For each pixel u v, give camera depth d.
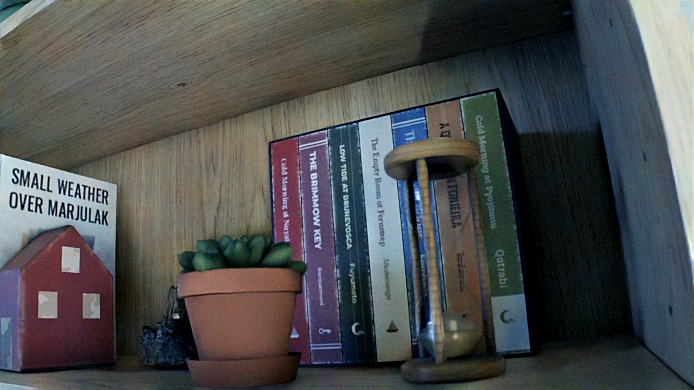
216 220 0.585
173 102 0.544
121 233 0.655
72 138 0.613
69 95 0.498
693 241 0.142
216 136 0.608
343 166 0.395
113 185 0.551
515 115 0.455
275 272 0.294
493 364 0.243
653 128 0.168
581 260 0.408
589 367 0.231
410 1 0.395
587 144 0.422
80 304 0.417
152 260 0.621
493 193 0.342
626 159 0.258
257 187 0.567
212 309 0.286
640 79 0.174
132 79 0.482
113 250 0.537
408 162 0.273
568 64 0.441
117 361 0.504
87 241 0.506
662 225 0.181
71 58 0.428
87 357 0.412
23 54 0.408
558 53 0.447
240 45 0.443
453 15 0.418
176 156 0.633
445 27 0.437
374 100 0.522
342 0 0.389
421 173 0.266
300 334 0.385
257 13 0.397
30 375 0.344
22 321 0.366
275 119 0.573
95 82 0.478
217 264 0.291
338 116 0.538
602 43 0.260
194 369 0.286
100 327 0.430
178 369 0.404
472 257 0.340
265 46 0.449
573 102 0.434
